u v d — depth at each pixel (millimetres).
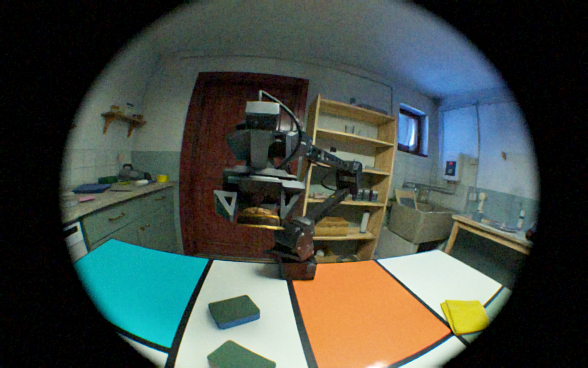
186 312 263
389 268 553
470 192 1379
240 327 264
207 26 839
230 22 846
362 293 415
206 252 1738
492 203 1082
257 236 1816
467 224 1065
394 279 480
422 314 296
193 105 1336
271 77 1421
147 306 230
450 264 540
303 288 433
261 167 267
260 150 253
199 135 1515
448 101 1559
